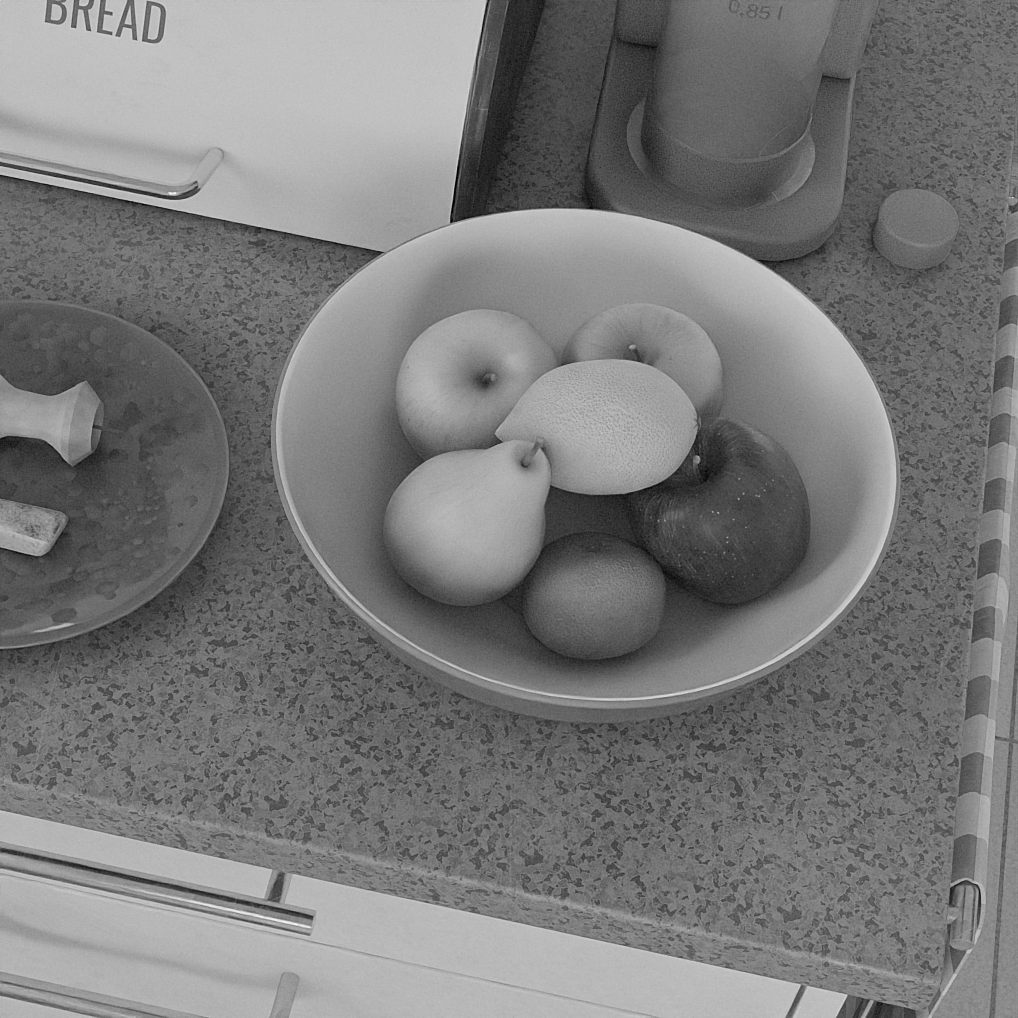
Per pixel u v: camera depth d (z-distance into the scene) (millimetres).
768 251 1119
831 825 940
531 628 939
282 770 935
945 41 1245
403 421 965
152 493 1005
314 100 1056
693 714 968
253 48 1049
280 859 928
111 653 962
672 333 962
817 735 966
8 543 977
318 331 962
